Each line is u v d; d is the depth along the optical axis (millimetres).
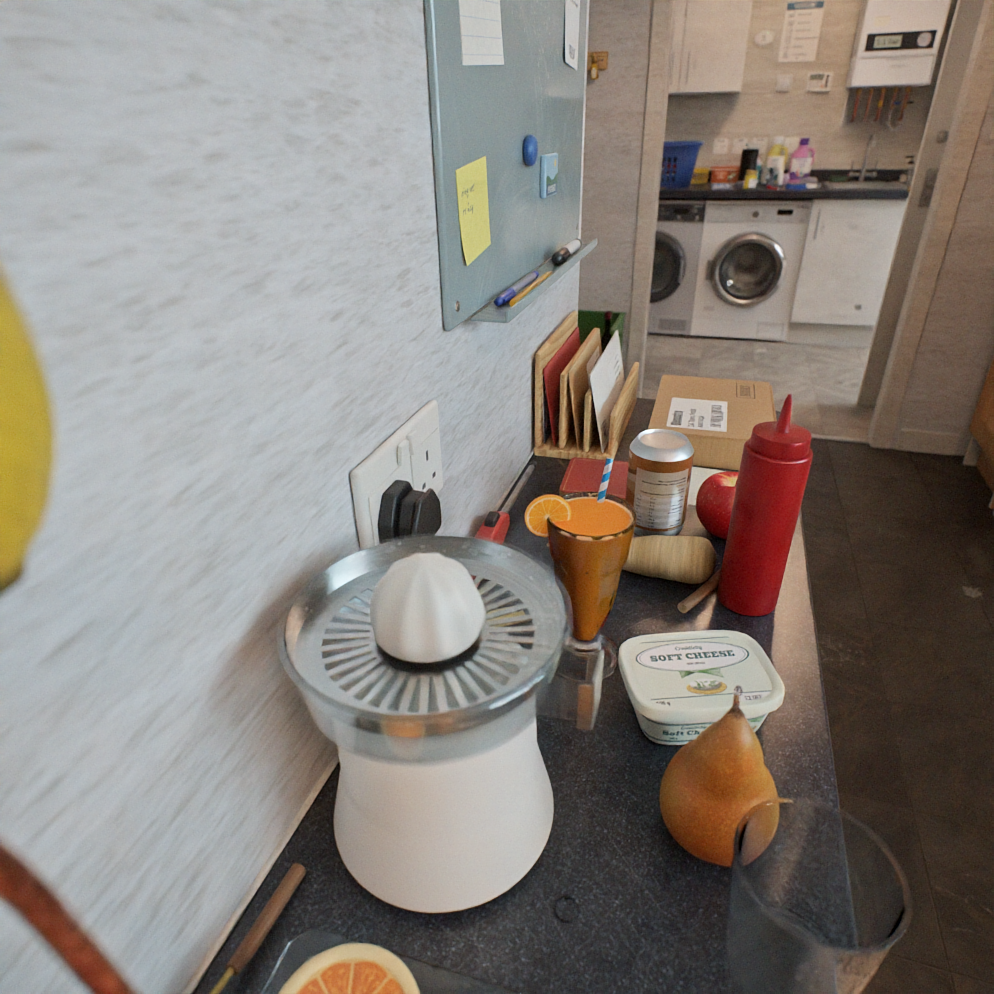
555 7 755
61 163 239
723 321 4434
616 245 2954
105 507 277
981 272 2589
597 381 907
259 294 351
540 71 733
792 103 4216
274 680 412
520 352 836
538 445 941
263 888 418
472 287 623
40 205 234
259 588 385
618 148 2774
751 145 4295
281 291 368
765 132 4330
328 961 342
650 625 625
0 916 256
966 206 2508
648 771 486
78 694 276
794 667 573
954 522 2450
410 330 529
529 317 853
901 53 3719
